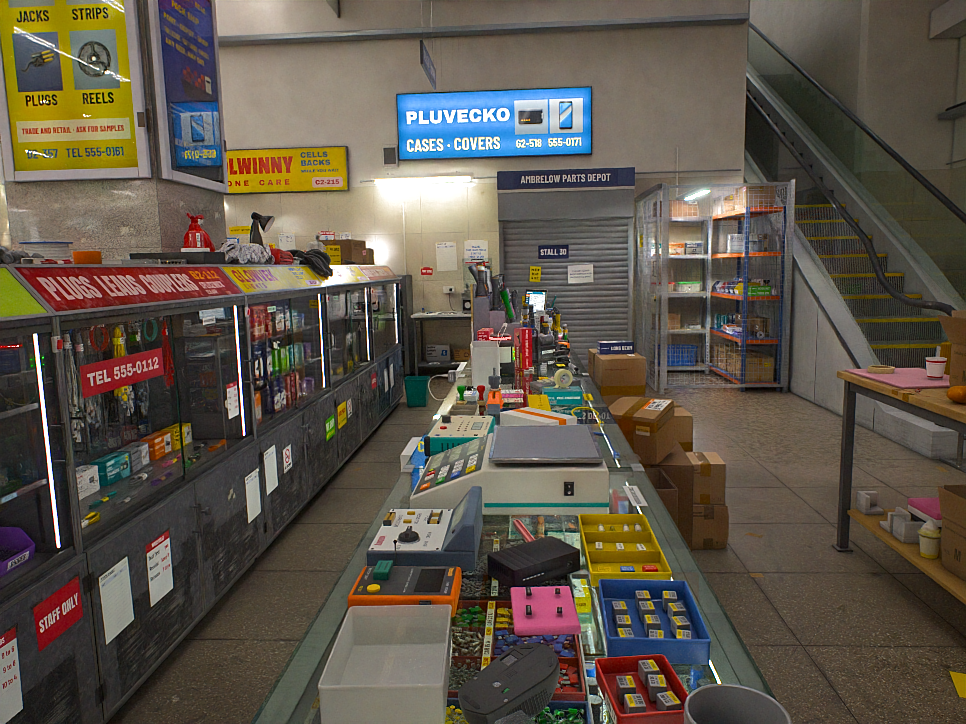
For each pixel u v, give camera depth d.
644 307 8.053
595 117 8.613
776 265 7.465
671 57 8.466
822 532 3.534
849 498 3.273
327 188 8.864
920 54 8.299
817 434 5.506
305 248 9.047
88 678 1.978
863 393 3.071
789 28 10.739
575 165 8.706
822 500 4.001
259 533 3.247
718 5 8.355
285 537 3.629
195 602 2.616
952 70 8.302
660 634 0.753
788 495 4.099
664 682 0.667
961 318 2.471
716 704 0.590
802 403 6.700
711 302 8.839
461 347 9.105
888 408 5.429
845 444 3.239
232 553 2.948
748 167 8.943
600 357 3.580
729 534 3.535
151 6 3.417
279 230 9.034
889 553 3.265
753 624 2.657
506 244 8.397
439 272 8.988
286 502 3.614
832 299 6.586
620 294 8.382
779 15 11.148
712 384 7.842
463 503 1.070
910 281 6.942
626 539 1.049
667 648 0.732
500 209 8.177
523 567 0.908
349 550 3.443
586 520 1.123
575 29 8.402
